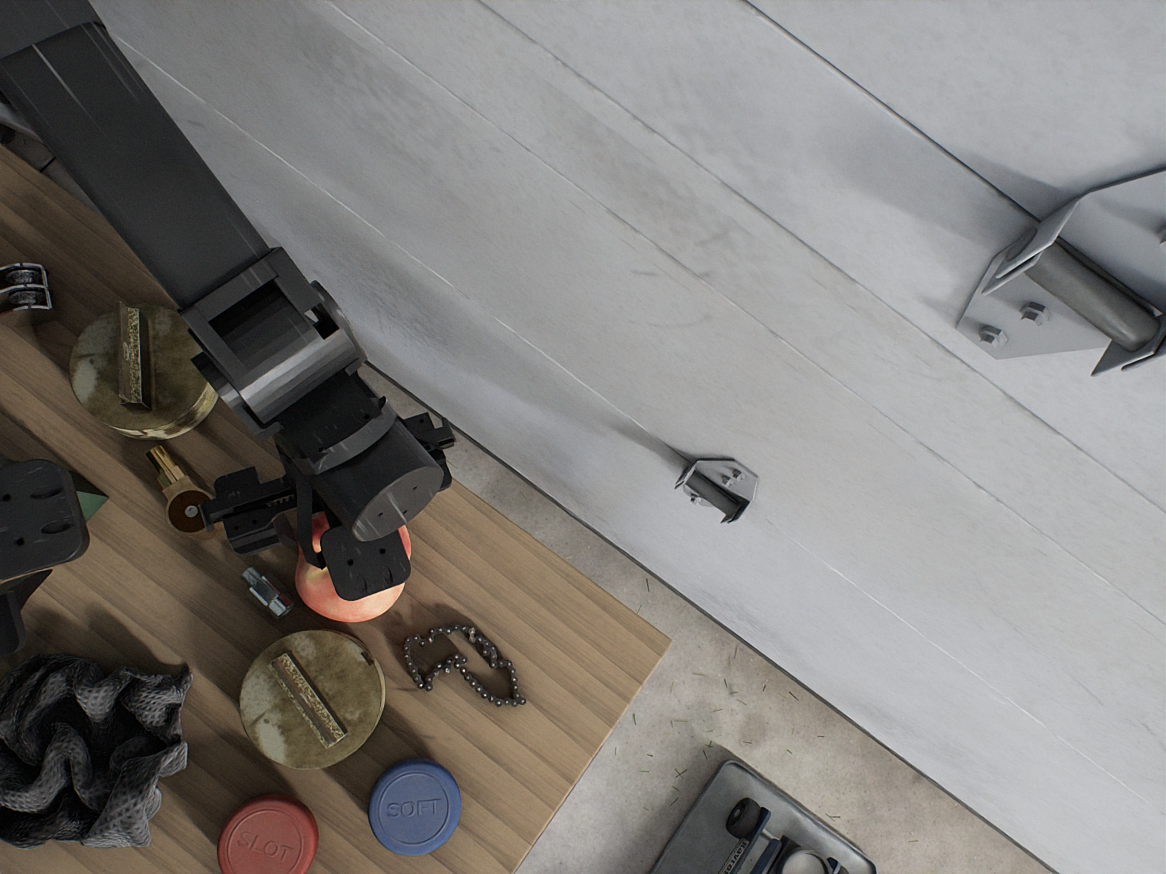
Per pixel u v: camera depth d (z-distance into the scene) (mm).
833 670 1229
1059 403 446
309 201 928
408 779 707
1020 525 570
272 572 755
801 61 364
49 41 413
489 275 787
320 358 483
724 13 368
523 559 787
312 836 691
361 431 511
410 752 745
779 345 568
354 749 701
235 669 737
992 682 867
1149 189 312
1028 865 1473
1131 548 516
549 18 441
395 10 521
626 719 1423
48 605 726
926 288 435
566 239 633
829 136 390
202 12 694
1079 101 304
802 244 465
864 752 1468
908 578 774
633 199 533
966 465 553
